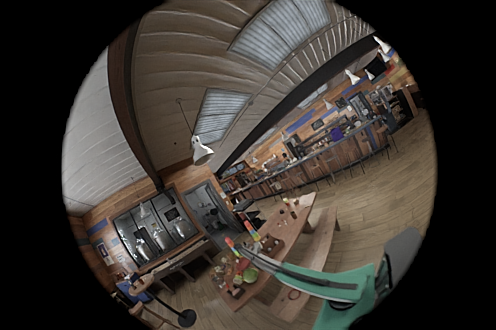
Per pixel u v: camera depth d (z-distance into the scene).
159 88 0.806
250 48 0.889
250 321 0.346
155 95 0.850
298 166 3.954
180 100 1.237
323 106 4.399
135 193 1.881
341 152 2.633
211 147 3.760
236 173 9.358
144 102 0.793
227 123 2.819
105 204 0.995
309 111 5.087
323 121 4.784
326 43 0.775
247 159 10.180
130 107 0.531
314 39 0.714
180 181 2.894
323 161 3.193
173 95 1.079
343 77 2.484
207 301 0.795
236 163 9.772
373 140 1.673
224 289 0.598
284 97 2.959
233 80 1.489
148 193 2.157
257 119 3.714
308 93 2.418
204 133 2.591
